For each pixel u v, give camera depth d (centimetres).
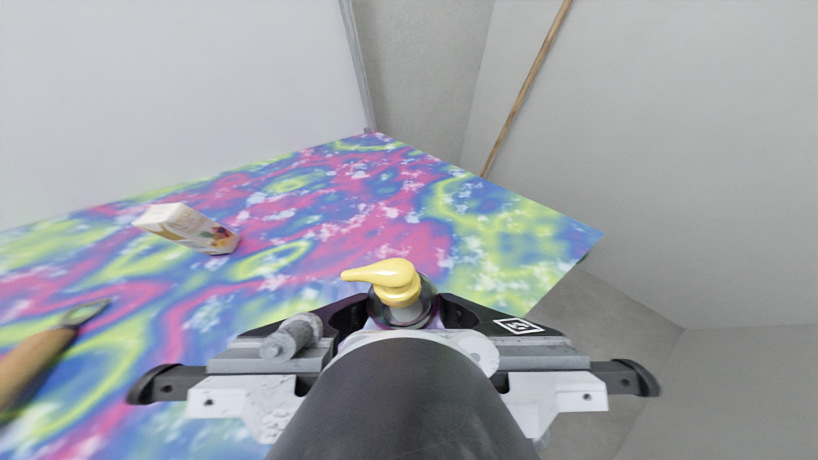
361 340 5.6
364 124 59.9
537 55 61.6
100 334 22.0
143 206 38.7
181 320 22.7
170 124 37.3
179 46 31.9
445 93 83.3
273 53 38.5
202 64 34.5
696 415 54.6
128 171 38.5
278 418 5.0
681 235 65.7
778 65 39.5
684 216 62.5
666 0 44.4
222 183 43.7
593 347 78.4
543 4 59.1
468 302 13.0
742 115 45.5
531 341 7.7
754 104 43.7
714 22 41.8
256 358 6.7
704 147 52.0
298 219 34.3
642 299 88.3
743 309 64.7
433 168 44.9
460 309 12.4
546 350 7.3
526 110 79.5
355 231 31.8
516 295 23.3
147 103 34.1
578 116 68.1
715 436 48.6
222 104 39.4
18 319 23.6
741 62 42.1
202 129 40.3
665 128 55.1
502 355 7.0
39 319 23.5
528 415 5.2
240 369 6.6
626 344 78.7
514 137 89.8
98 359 20.3
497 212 33.7
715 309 70.3
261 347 6.3
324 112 51.2
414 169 44.9
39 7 24.3
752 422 46.5
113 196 39.7
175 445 15.8
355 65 47.2
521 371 6.8
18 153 30.4
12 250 31.6
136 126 35.2
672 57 47.9
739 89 44.0
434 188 39.3
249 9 33.3
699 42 44.3
